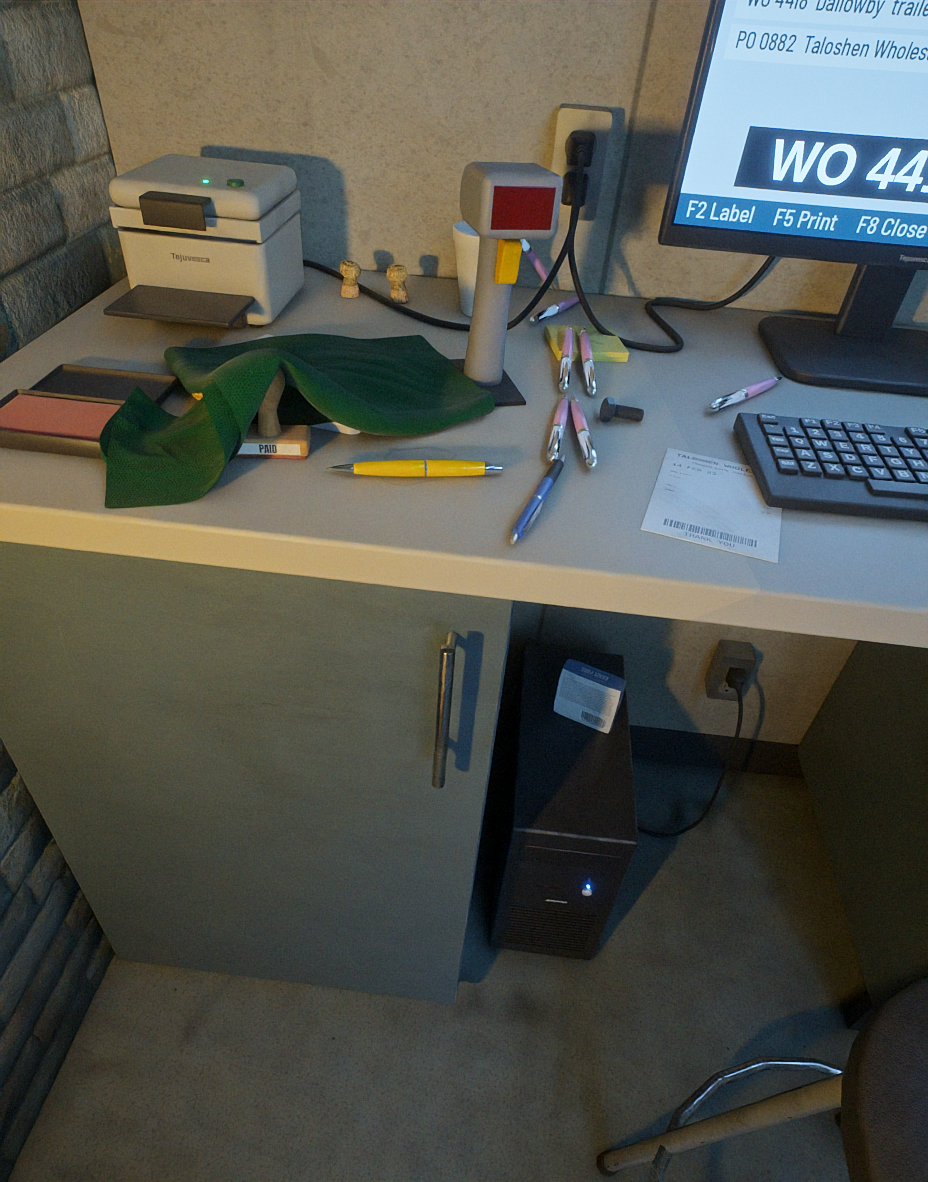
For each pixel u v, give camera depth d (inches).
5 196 29.96
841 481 24.02
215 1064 43.05
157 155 36.38
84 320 31.14
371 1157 40.23
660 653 54.29
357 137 35.03
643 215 35.95
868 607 20.25
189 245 29.57
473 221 23.52
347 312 33.86
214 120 35.18
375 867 33.81
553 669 48.89
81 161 34.50
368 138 35.01
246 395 20.68
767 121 27.92
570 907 44.39
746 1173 40.89
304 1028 44.79
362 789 29.99
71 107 33.32
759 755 60.20
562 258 30.97
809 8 25.84
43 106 31.50
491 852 54.58
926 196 28.98
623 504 23.09
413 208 36.75
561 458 24.33
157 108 35.12
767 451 25.05
